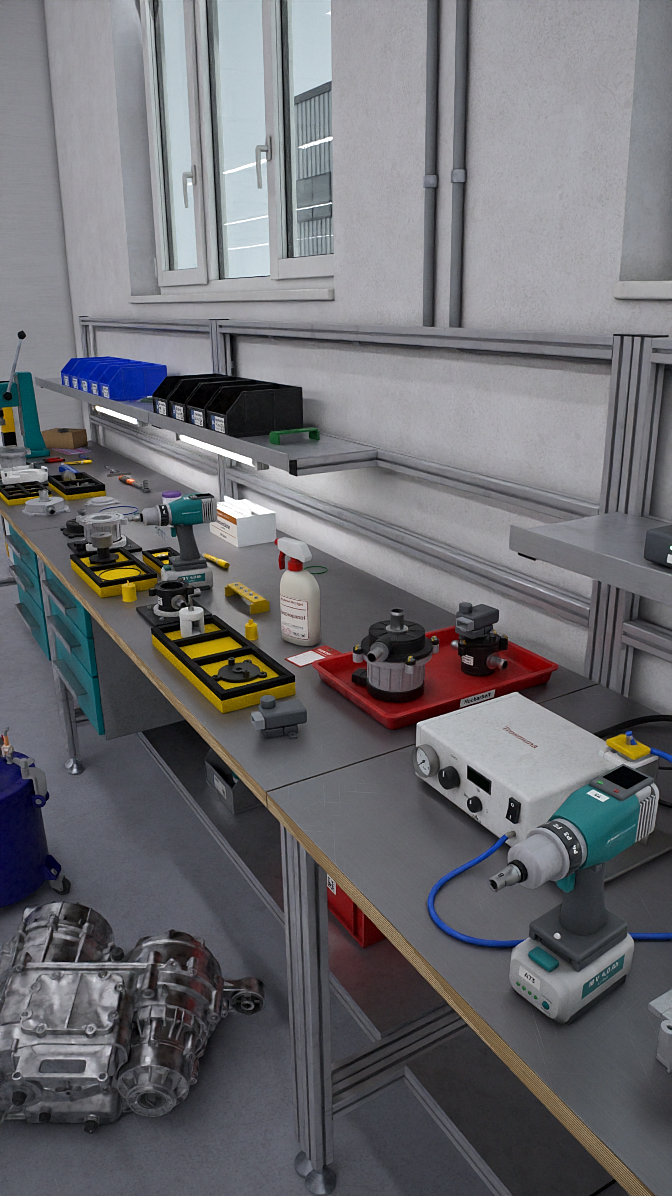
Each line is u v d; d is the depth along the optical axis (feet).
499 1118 4.810
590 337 4.832
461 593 6.727
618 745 3.474
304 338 7.968
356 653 5.026
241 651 5.533
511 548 4.511
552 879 2.626
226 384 8.458
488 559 6.358
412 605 6.672
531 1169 4.505
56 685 9.678
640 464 4.706
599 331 5.044
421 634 5.010
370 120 6.580
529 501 5.553
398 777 4.286
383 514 7.499
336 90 6.896
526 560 5.995
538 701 5.069
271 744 4.619
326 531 8.462
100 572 7.271
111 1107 5.508
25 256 14.588
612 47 4.558
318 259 8.287
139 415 9.548
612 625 5.105
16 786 7.327
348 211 7.083
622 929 2.866
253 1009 6.279
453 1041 5.343
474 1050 5.273
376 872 3.574
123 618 6.470
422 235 6.305
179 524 6.864
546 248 5.277
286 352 8.491
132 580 7.004
